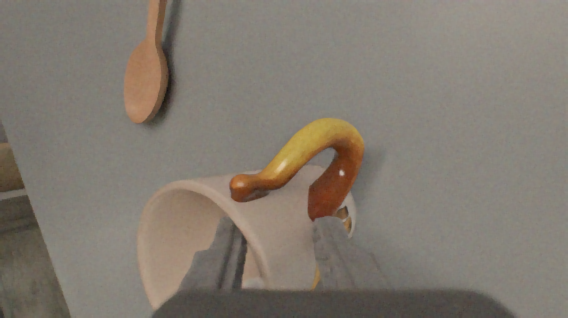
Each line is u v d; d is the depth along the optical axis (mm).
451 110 171
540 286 160
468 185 171
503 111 159
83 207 404
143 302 358
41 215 477
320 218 140
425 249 188
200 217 184
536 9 147
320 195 162
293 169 138
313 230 142
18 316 2861
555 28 145
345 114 203
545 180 154
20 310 2812
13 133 494
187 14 266
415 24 175
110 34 327
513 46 154
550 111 149
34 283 2551
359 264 100
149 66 287
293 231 138
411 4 175
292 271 130
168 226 168
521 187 159
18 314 2854
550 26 146
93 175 381
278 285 120
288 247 131
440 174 178
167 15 278
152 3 253
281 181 137
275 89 229
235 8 239
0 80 495
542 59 149
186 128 284
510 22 153
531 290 162
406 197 190
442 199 179
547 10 145
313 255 147
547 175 153
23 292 2713
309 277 144
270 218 131
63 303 2299
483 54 160
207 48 259
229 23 243
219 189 129
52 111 416
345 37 197
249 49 237
